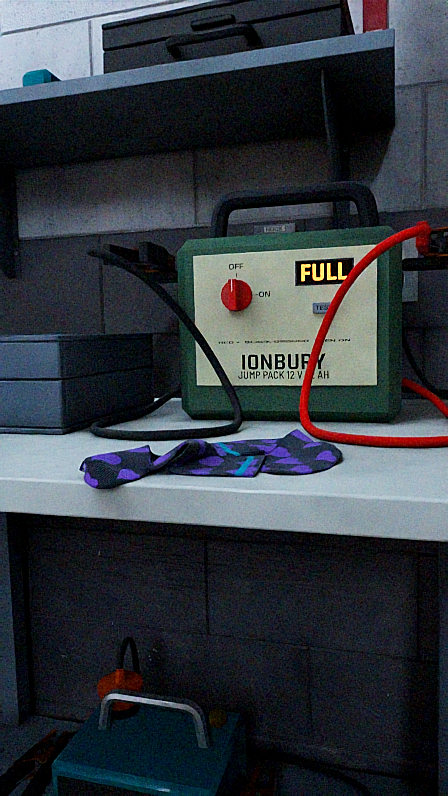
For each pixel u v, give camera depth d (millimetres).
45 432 755
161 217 1143
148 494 493
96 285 1196
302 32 780
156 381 1182
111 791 815
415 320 1037
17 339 753
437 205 1011
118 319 1190
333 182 828
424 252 752
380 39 731
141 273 740
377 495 444
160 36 839
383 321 759
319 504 454
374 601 1107
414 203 1018
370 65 778
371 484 474
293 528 462
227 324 811
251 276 796
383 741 1129
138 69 819
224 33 774
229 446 614
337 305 711
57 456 617
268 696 1184
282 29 787
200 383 830
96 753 860
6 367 761
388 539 1088
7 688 1268
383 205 1032
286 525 463
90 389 816
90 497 508
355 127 1015
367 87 848
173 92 849
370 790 1069
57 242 1210
